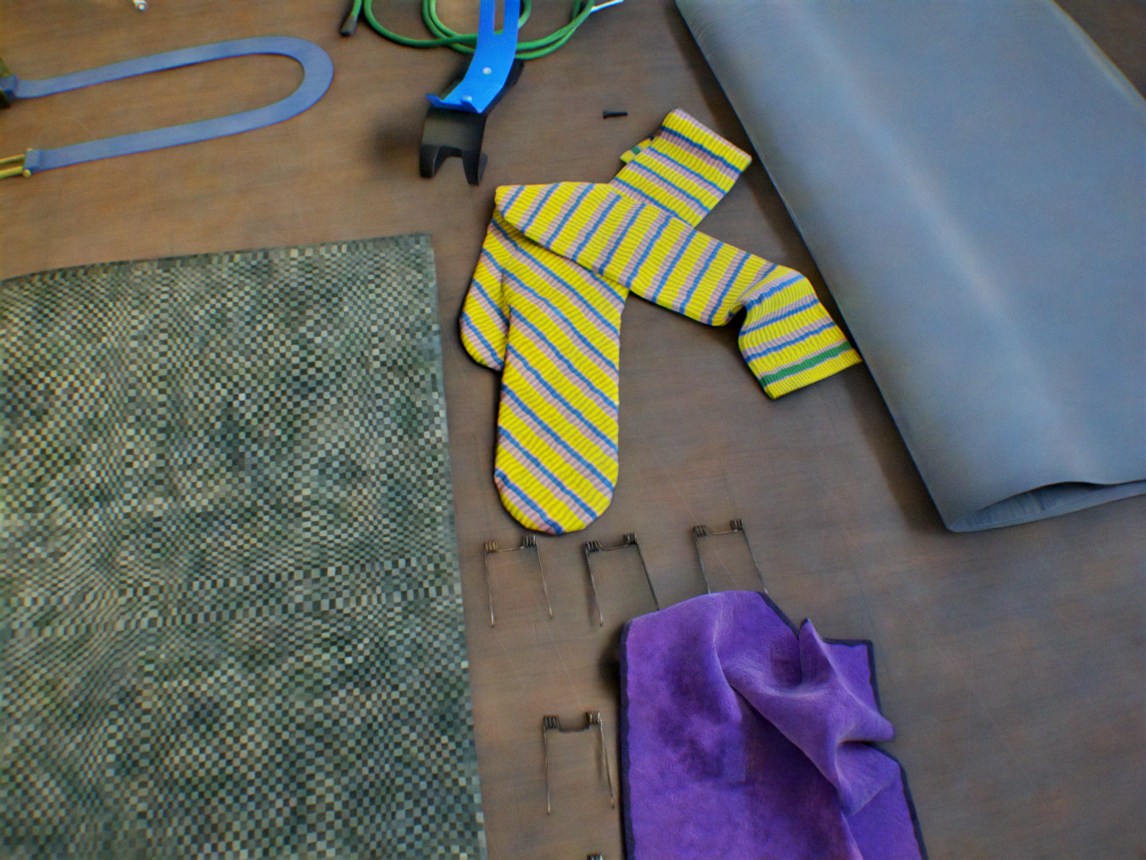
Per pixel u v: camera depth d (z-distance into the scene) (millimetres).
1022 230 702
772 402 614
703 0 817
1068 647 528
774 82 739
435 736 488
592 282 655
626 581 544
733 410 610
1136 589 549
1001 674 519
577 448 585
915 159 731
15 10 840
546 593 533
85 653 503
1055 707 508
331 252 613
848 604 540
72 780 465
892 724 490
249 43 803
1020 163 745
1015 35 845
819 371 623
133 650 506
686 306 648
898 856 462
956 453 559
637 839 465
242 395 582
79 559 528
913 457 581
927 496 580
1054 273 679
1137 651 527
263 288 643
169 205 695
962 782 485
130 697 492
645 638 509
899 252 639
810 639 503
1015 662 523
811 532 564
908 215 660
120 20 827
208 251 670
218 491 557
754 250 686
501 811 472
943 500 558
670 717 493
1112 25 886
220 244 674
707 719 487
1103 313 660
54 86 770
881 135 730
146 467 558
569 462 580
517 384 607
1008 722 503
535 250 666
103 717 484
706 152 716
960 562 556
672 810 473
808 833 460
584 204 685
